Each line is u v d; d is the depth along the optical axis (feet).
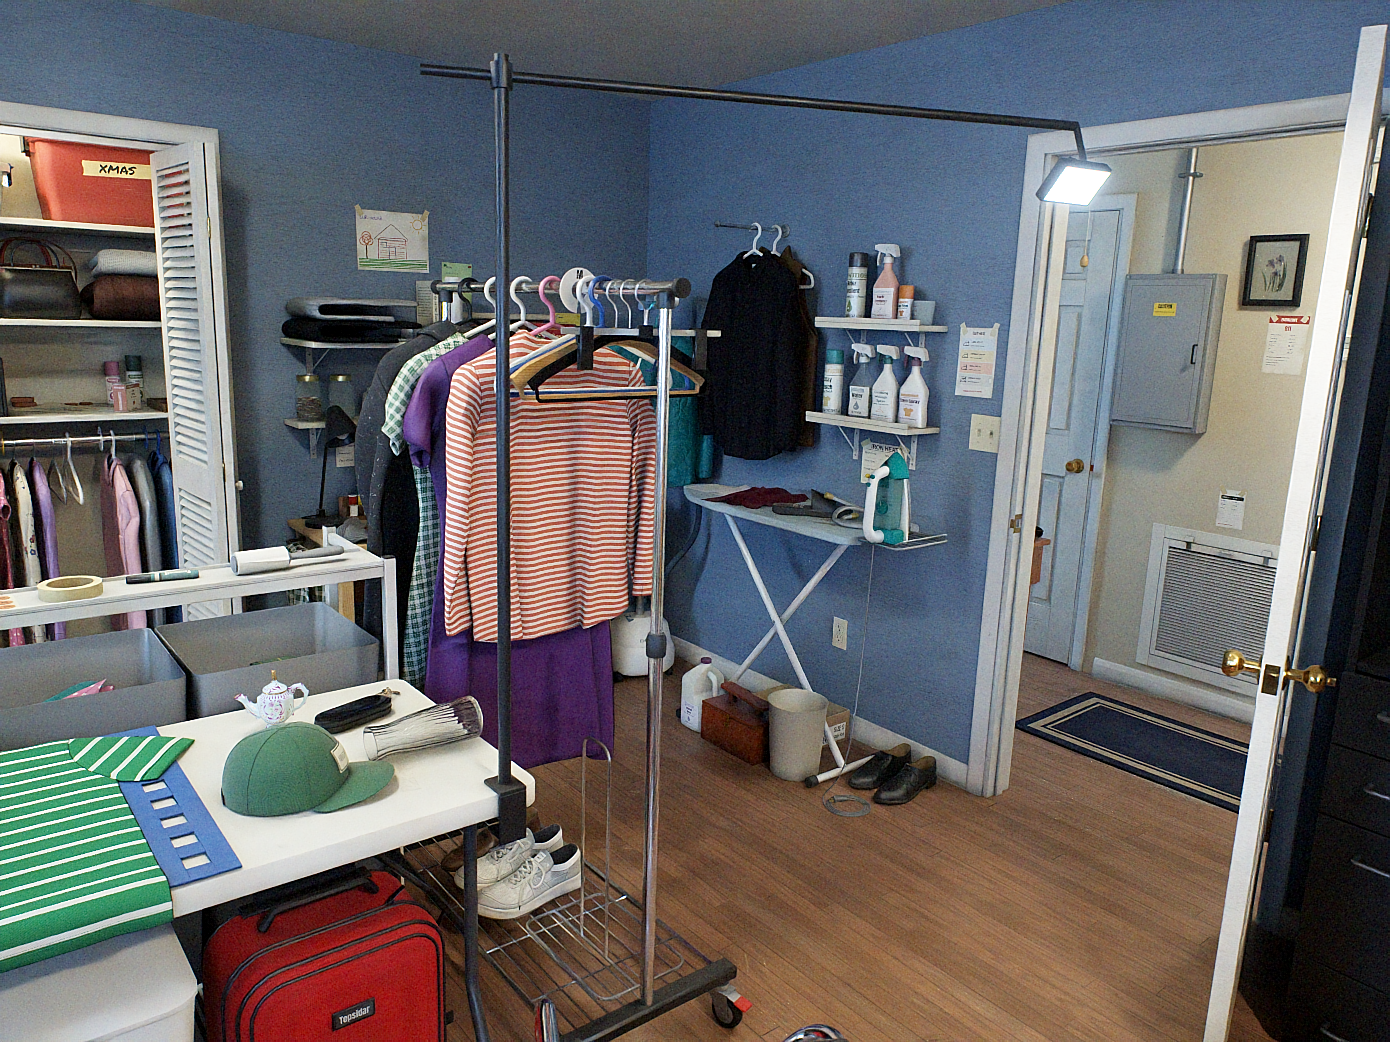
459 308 12.253
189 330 10.636
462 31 10.965
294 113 11.399
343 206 11.916
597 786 10.865
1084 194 5.734
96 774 5.530
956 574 10.919
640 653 13.772
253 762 5.209
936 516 11.053
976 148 10.194
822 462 12.338
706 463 13.588
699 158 13.580
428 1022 5.618
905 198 10.953
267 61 11.132
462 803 5.419
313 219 11.731
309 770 5.255
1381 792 6.538
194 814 5.169
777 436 11.994
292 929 5.374
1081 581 14.825
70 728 6.105
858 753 11.907
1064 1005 7.616
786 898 8.894
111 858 4.714
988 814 10.535
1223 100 8.310
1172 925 8.684
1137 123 8.832
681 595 14.886
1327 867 6.840
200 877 4.613
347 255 12.046
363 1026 5.334
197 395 10.567
